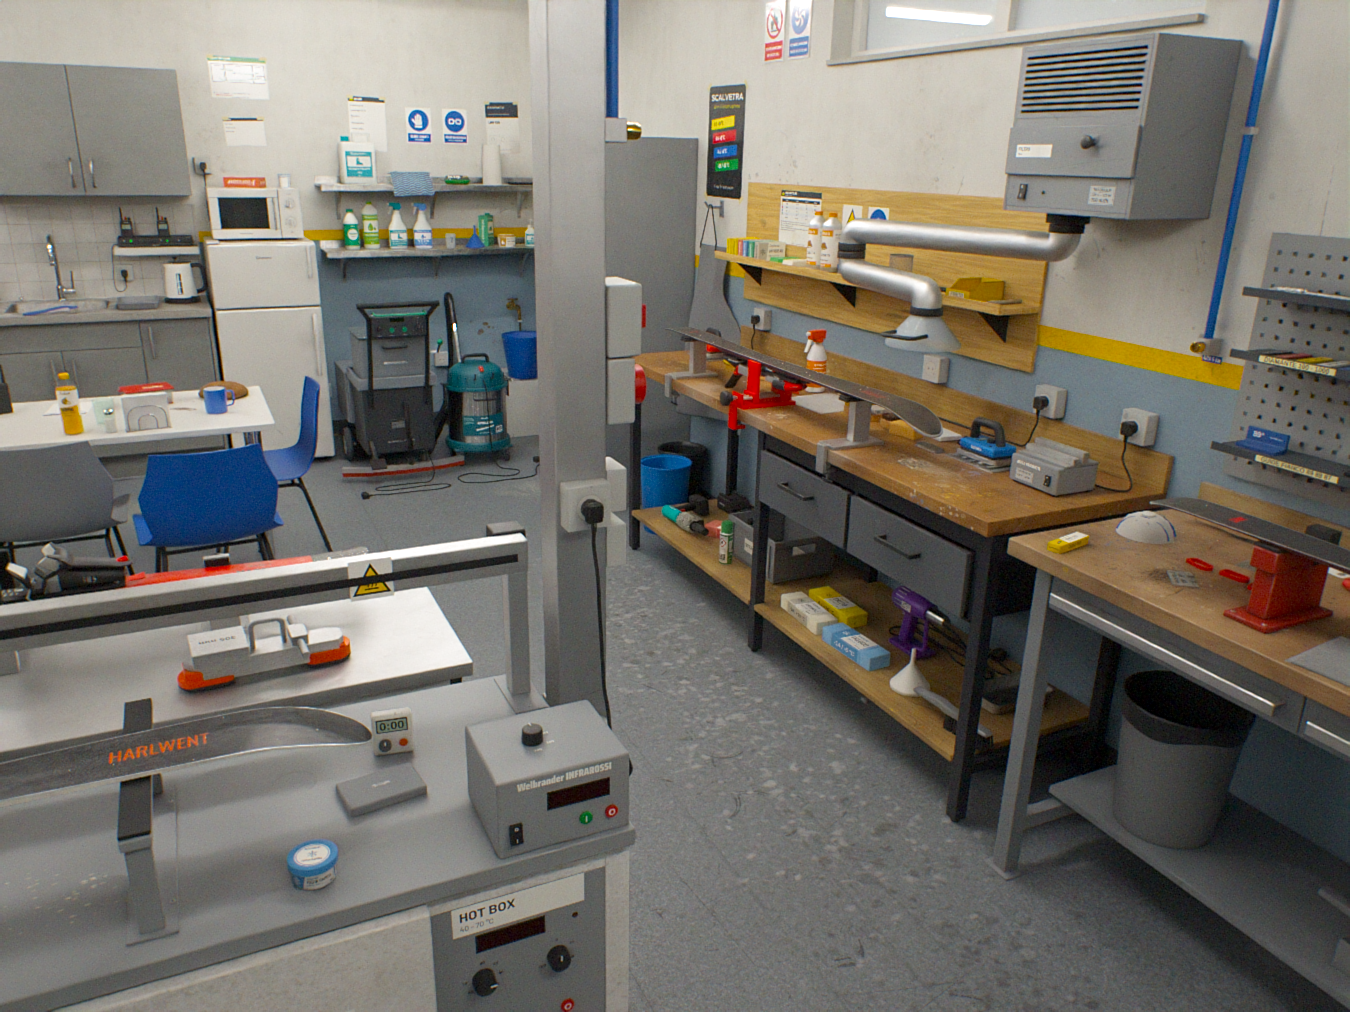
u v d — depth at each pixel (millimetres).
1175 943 2384
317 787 1589
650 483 4791
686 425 5254
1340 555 1820
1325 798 2423
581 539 1893
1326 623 1946
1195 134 2394
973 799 2906
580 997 1593
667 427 5210
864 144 3683
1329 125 2220
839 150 3823
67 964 1237
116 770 1336
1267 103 2336
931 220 3389
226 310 5419
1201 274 2541
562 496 1832
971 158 3208
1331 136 2219
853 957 2323
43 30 5194
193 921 1309
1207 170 2447
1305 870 2334
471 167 6308
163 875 1385
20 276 5471
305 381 4349
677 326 5056
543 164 1676
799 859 2644
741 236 4557
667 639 3829
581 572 1915
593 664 1991
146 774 1335
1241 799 2591
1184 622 1957
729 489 4801
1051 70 2656
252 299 5446
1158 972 2297
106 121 5161
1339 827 2401
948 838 2737
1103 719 2932
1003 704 2942
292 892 1364
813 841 2714
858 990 2231
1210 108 2389
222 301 5387
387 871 1407
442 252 6117
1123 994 2235
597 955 1581
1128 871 2623
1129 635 2099
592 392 1810
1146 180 2372
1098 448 2874
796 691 3475
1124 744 2427
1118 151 2374
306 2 5654
